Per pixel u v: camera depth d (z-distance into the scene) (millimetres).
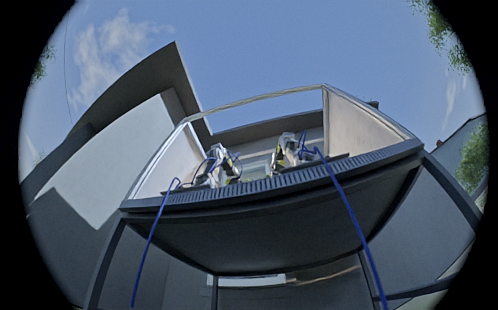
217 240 586
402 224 939
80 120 2267
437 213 757
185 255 772
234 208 394
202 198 398
